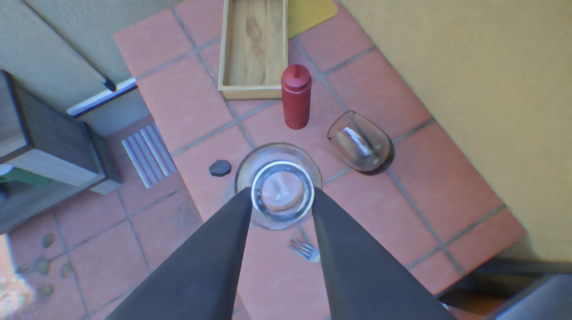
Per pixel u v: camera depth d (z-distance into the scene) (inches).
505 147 21.59
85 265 54.50
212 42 30.14
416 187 25.05
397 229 24.10
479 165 24.91
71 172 46.91
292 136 26.81
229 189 25.54
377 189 25.12
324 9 30.72
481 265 29.52
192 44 30.15
